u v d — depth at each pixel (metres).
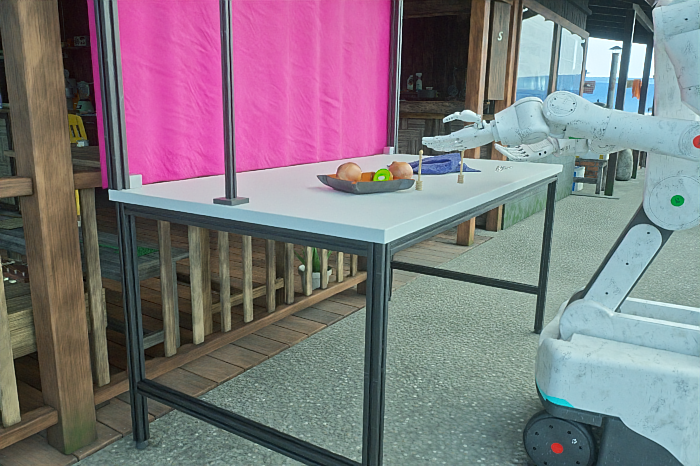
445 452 1.649
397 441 1.699
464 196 1.468
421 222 1.191
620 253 1.525
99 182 1.589
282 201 1.340
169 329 1.904
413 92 7.405
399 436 1.725
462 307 2.856
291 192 1.482
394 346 2.375
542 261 2.461
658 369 1.380
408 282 3.275
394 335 2.489
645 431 1.389
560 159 6.094
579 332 1.583
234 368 2.152
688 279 3.408
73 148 3.076
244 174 1.848
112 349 2.298
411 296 3.009
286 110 2.081
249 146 1.955
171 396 1.511
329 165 2.179
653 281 3.355
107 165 1.459
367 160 2.413
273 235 1.214
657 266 3.684
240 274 3.348
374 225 1.087
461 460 1.613
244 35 1.862
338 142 2.398
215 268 3.461
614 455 1.425
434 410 1.877
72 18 7.330
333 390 1.997
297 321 2.633
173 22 1.597
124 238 1.493
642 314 1.648
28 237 1.497
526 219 5.187
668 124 1.234
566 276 3.424
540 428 1.531
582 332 1.579
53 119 1.435
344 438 1.709
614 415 1.415
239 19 1.829
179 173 1.688
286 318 2.668
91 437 1.659
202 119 1.759
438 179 1.810
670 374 1.369
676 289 3.211
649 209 1.441
